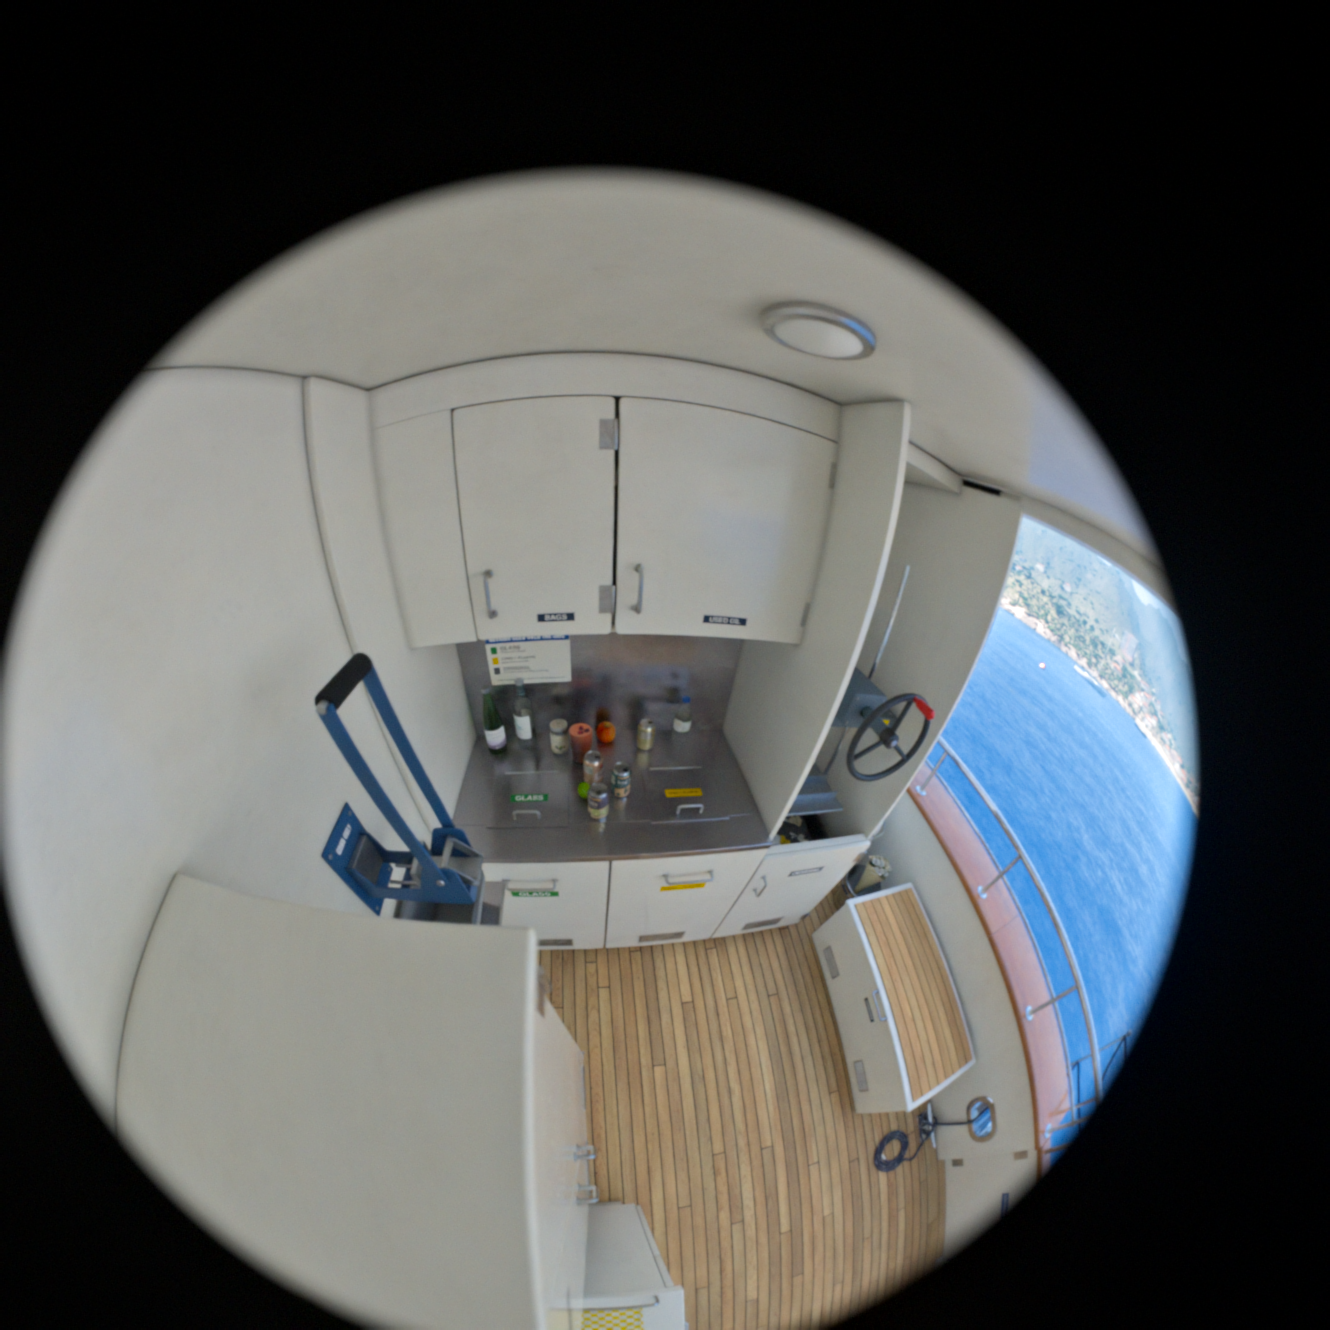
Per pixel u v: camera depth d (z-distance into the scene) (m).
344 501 0.457
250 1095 0.097
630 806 1.209
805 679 0.866
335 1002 0.167
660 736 1.483
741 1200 0.720
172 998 0.119
